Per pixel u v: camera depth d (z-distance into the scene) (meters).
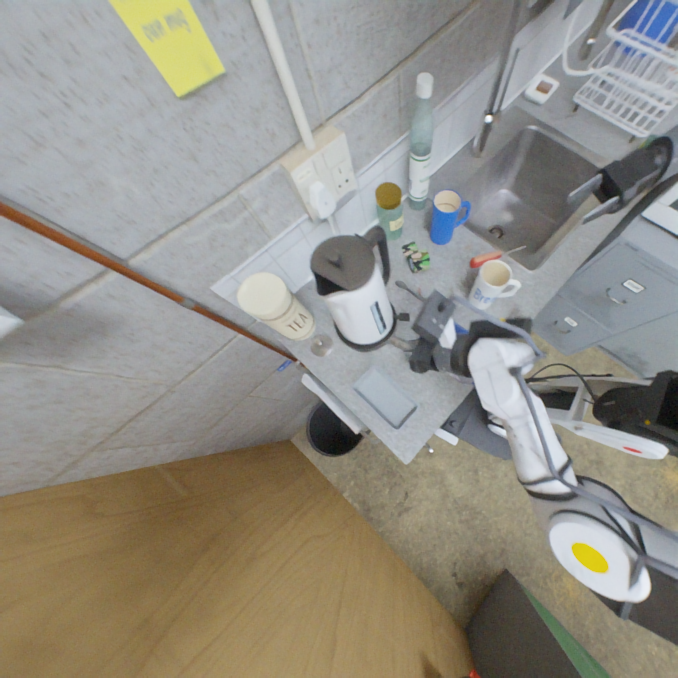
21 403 0.348
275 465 1.027
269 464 1.000
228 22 0.260
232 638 0.475
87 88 0.230
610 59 0.748
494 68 0.576
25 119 0.222
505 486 1.291
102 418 0.441
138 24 0.227
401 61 0.409
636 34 0.654
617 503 0.251
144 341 0.398
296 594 0.636
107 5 0.217
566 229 0.606
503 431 1.034
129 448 0.533
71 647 0.357
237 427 0.812
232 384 0.635
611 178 0.463
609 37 0.768
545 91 0.708
